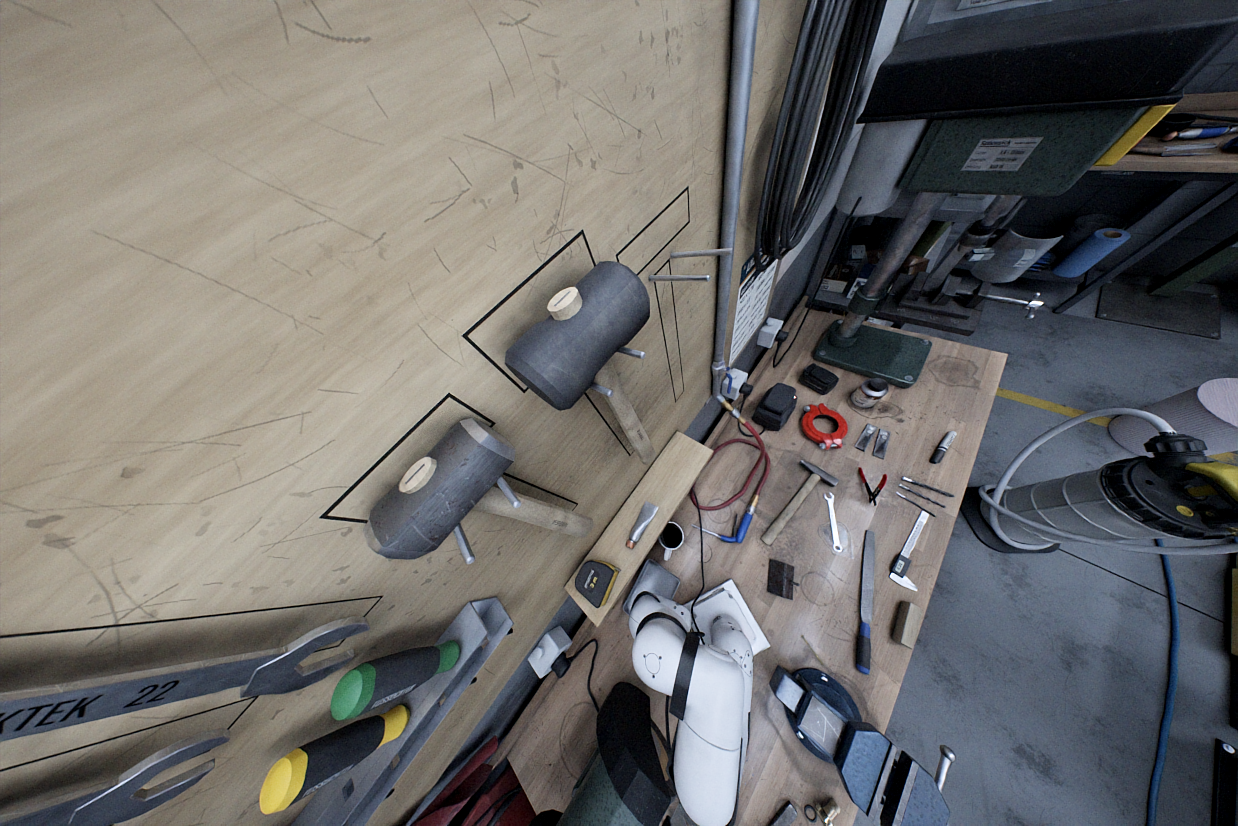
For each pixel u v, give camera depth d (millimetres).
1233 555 1084
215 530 119
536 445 267
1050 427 1468
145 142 73
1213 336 1467
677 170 244
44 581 89
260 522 130
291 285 106
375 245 119
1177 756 903
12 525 81
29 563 86
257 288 100
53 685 92
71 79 62
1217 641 996
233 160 84
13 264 66
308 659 181
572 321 174
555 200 172
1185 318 1545
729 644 492
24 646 91
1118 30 354
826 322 1135
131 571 104
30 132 61
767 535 791
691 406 622
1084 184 1623
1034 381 1598
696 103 224
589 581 470
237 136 83
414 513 154
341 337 124
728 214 324
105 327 80
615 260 236
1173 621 1042
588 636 795
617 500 525
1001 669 1103
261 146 87
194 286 89
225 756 165
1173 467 813
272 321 106
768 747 602
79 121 65
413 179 119
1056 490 1049
